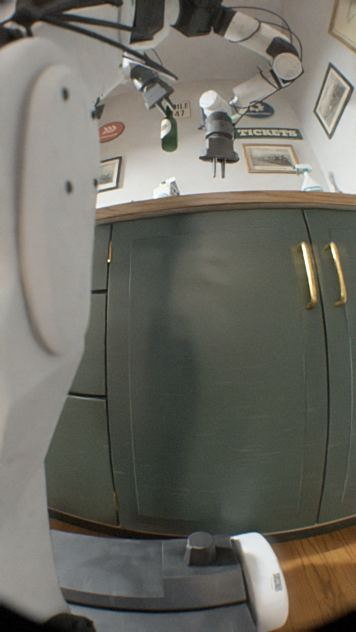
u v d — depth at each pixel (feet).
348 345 1.213
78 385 1.391
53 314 0.248
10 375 0.188
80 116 0.263
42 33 0.224
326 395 1.174
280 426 1.170
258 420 1.198
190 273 1.431
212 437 1.212
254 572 0.559
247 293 1.358
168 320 1.390
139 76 1.796
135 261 1.500
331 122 2.604
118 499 1.192
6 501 0.203
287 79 1.298
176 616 0.368
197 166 3.702
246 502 1.086
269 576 0.523
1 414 0.174
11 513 0.224
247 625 0.289
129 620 0.328
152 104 2.071
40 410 0.280
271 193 1.419
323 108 2.663
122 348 1.403
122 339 1.414
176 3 0.818
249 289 1.362
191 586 0.499
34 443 0.290
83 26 0.339
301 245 1.290
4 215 0.179
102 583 0.491
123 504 1.180
